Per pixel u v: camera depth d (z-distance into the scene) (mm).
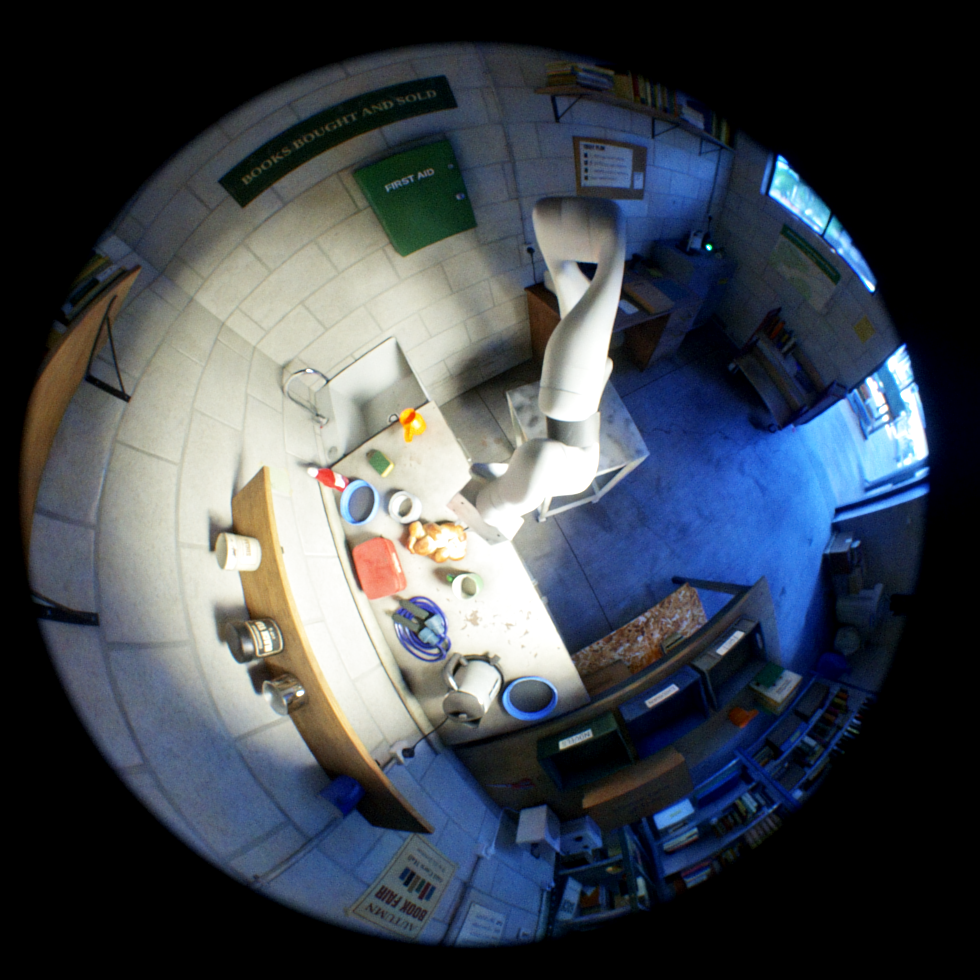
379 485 993
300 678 372
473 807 528
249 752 203
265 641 349
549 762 590
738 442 1404
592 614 1480
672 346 1462
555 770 574
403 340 1335
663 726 547
